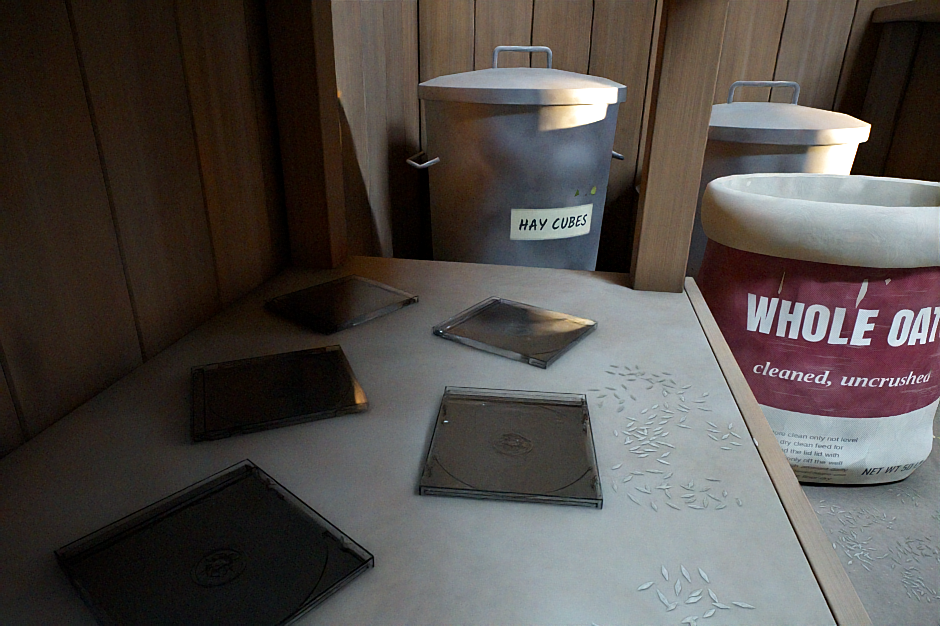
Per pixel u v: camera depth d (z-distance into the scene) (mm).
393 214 1431
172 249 645
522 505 415
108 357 566
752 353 890
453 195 1192
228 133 730
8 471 445
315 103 803
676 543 383
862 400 864
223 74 711
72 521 397
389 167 1372
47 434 490
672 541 385
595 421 514
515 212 1147
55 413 512
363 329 689
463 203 1181
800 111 1110
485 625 326
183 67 642
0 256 452
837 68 1384
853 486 948
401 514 406
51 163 489
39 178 479
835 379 859
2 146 447
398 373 591
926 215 755
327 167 841
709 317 731
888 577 780
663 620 330
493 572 360
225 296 751
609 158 1215
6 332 461
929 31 1329
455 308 751
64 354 516
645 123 1500
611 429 503
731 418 521
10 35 446
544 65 1492
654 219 779
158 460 459
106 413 519
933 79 1360
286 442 482
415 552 374
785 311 856
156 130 607
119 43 550
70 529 391
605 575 359
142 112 585
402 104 1434
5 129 448
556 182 1133
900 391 864
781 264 839
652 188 766
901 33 1287
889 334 832
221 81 708
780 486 437
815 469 914
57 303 505
